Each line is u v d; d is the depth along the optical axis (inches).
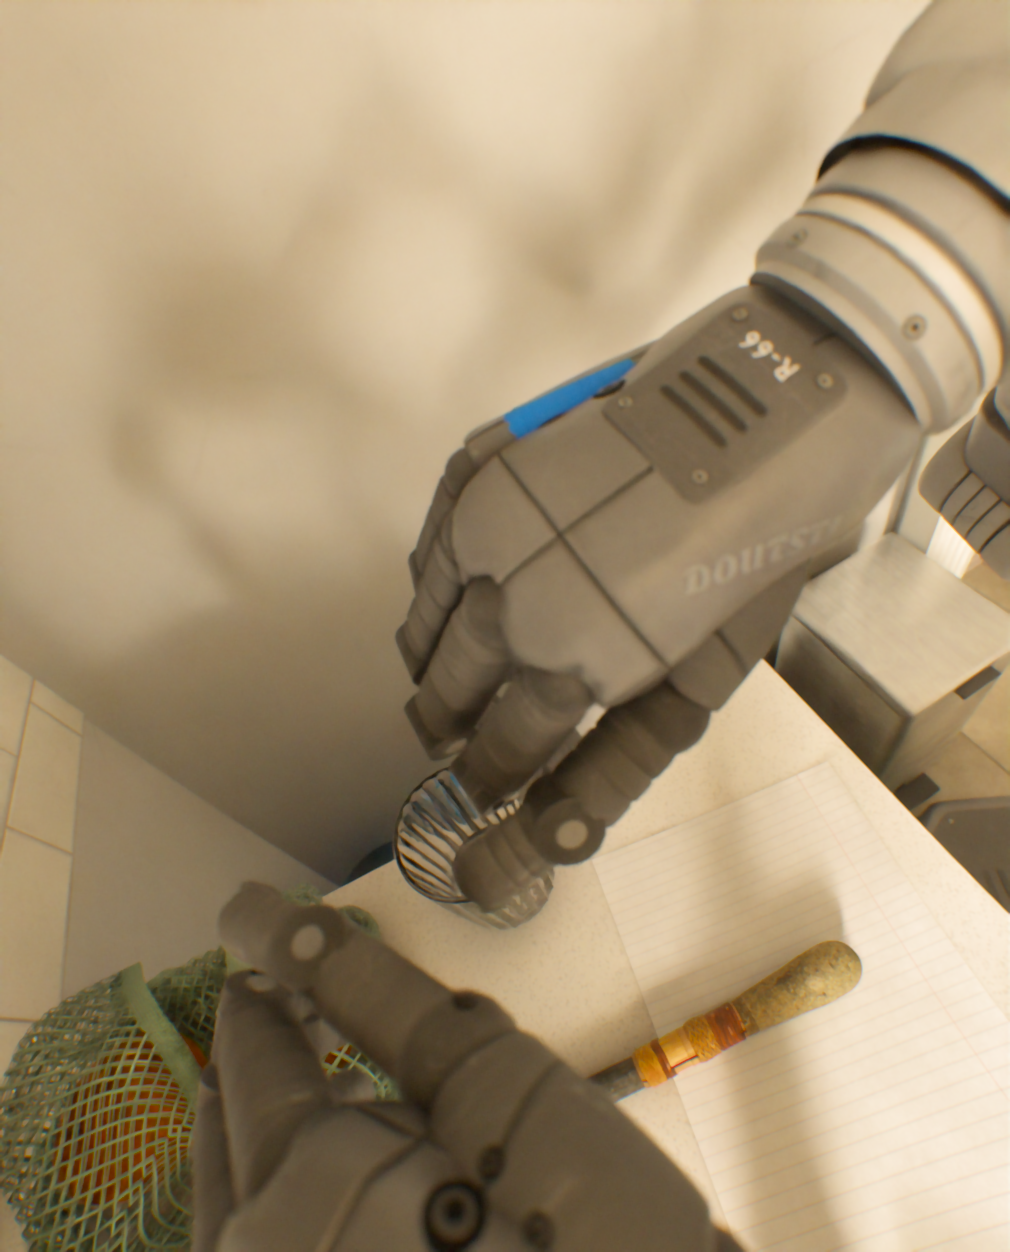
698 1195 2.73
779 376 4.26
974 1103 9.79
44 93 13.08
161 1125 11.06
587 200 19.72
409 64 15.31
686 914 13.12
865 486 4.31
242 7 13.44
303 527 23.84
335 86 15.00
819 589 38.48
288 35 14.02
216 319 17.58
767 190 22.03
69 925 18.63
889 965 11.35
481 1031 3.46
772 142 20.83
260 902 4.66
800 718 15.36
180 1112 11.40
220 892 28.56
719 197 21.48
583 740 5.31
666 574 4.32
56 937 17.65
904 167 3.74
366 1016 3.71
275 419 20.51
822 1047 10.82
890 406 4.22
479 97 16.45
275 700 29.31
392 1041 3.56
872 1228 9.22
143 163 14.44
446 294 20.08
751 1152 10.13
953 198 3.58
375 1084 12.35
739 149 20.52
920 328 3.83
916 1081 10.14
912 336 3.86
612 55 17.06
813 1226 9.38
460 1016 3.53
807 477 4.24
